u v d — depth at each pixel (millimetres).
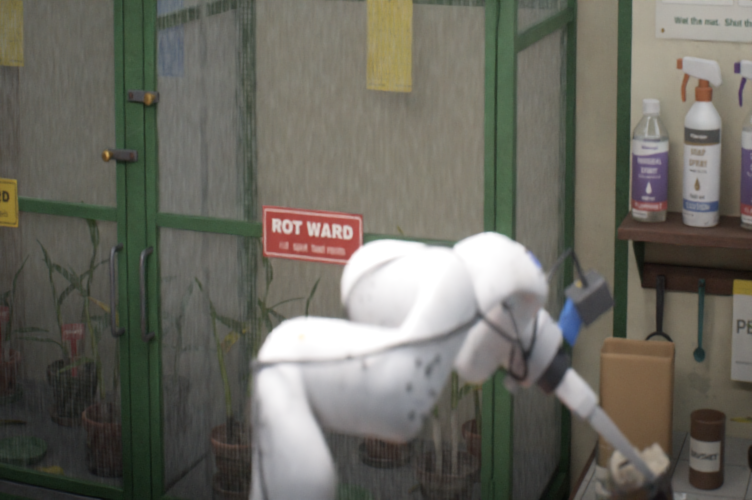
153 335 2922
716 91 3055
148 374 2943
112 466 3119
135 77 2905
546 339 1931
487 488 2725
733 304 3030
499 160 2677
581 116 3206
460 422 3293
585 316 1937
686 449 3033
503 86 2666
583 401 1907
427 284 1582
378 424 1510
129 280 2940
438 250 1622
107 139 3586
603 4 3174
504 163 2674
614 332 3159
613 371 2895
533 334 1910
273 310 3283
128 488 2974
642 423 2889
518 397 2824
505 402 2703
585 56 3194
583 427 3248
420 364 1520
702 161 2961
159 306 2934
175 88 2890
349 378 1522
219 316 3067
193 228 2887
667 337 3073
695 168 2967
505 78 2664
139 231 2925
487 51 2671
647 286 3116
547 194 3241
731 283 3058
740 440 3070
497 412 2709
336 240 2787
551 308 3073
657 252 3117
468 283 1619
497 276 1772
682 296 3106
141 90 2897
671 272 3098
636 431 2893
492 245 1800
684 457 2994
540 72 2922
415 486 2783
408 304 1600
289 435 1493
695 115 2969
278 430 1495
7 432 3075
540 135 3238
